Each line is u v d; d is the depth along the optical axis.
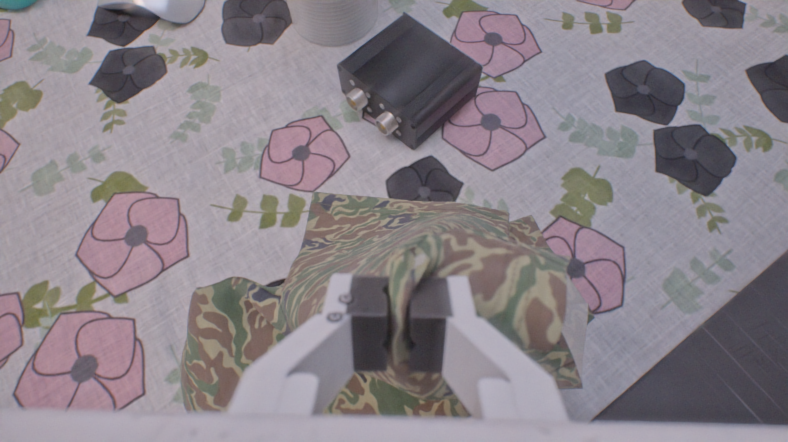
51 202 0.324
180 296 0.293
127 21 0.402
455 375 0.092
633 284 0.293
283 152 0.340
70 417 0.059
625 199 0.320
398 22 0.346
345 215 0.310
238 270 0.301
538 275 0.118
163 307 0.290
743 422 0.234
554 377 0.187
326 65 0.377
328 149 0.341
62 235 0.313
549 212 0.316
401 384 0.129
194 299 0.255
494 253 0.122
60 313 0.290
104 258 0.305
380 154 0.339
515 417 0.067
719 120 0.348
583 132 0.345
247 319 0.272
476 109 0.356
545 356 0.175
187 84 0.370
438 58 0.329
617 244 0.305
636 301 0.288
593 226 0.311
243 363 0.264
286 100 0.362
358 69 0.326
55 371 0.274
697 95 0.359
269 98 0.363
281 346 0.081
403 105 0.311
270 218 0.317
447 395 0.149
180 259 0.304
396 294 0.095
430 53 0.332
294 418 0.060
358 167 0.334
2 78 0.375
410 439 0.056
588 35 0.388
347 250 0.265
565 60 0.376
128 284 0.297
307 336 0.084
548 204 0.319
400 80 0.321
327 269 0.223
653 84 0.364
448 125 0.349
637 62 0.374
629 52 0.379
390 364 0.116
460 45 0.385
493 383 0.073
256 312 0.275
